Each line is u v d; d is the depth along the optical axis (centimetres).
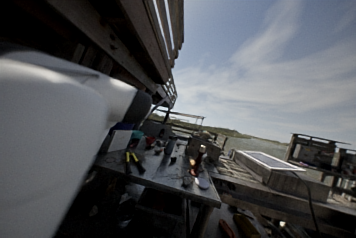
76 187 7.9
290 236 99.9
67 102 6.3
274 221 113.0
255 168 84.7
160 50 112.7
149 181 49.8
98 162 56.7
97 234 56.1
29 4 53.1
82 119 7.0
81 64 71.5
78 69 12.3
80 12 55.8
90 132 7.7
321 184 67.7
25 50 10.4
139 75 129.6
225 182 74.0
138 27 70.6
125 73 136.9
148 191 88.1
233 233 75.3
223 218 92.5
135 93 16.1
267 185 69.5
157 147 105.7
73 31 72.9
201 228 47.2
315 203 62.7
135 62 113.5
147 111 17.6
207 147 100.0
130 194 87.3
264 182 73.4
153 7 77.4
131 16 62.1
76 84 7.4
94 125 8.1
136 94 15.9
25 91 5.1
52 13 61.2
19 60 9.2
